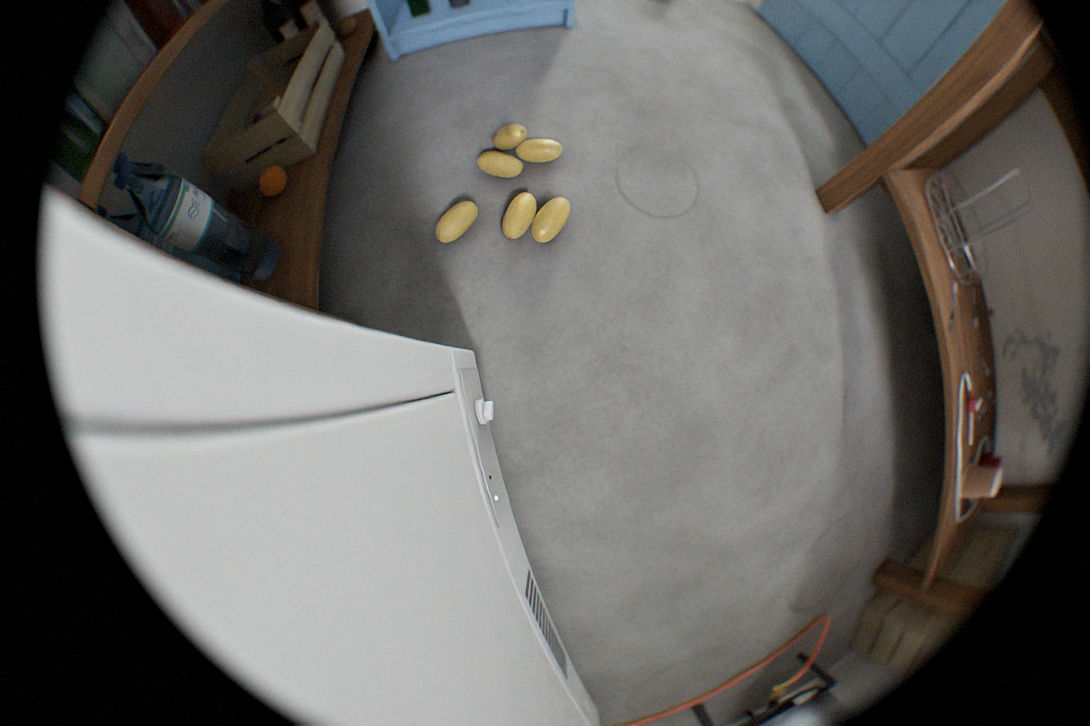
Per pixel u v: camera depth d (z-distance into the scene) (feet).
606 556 1.227
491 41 2.406
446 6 2.202
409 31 2.078
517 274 1.713
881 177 1.365
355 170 1.899
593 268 1.744
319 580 0.169
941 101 0.717
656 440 1.460
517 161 1.796
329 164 1.475
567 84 2.215
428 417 0.738
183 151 0.863
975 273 1.136
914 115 0.952
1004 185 0.772
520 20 2.403
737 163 2.056
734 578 1.136
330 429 0.357
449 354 1.067
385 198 1.832
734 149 2.099
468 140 1.996
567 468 1.399
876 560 0.981
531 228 1.703
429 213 1.808
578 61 2.325
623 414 1.502
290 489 0.221
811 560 1.118
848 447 1.408
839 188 1.774
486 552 0.725
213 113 1.092
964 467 0.630
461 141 1.992
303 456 0.273
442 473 0.693
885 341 1.663
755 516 1.291
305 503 0.233
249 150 1.129
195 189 0.642
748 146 2.125
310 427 0.317
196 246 0.684
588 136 2.042
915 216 1.202
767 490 1.347
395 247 1.728
